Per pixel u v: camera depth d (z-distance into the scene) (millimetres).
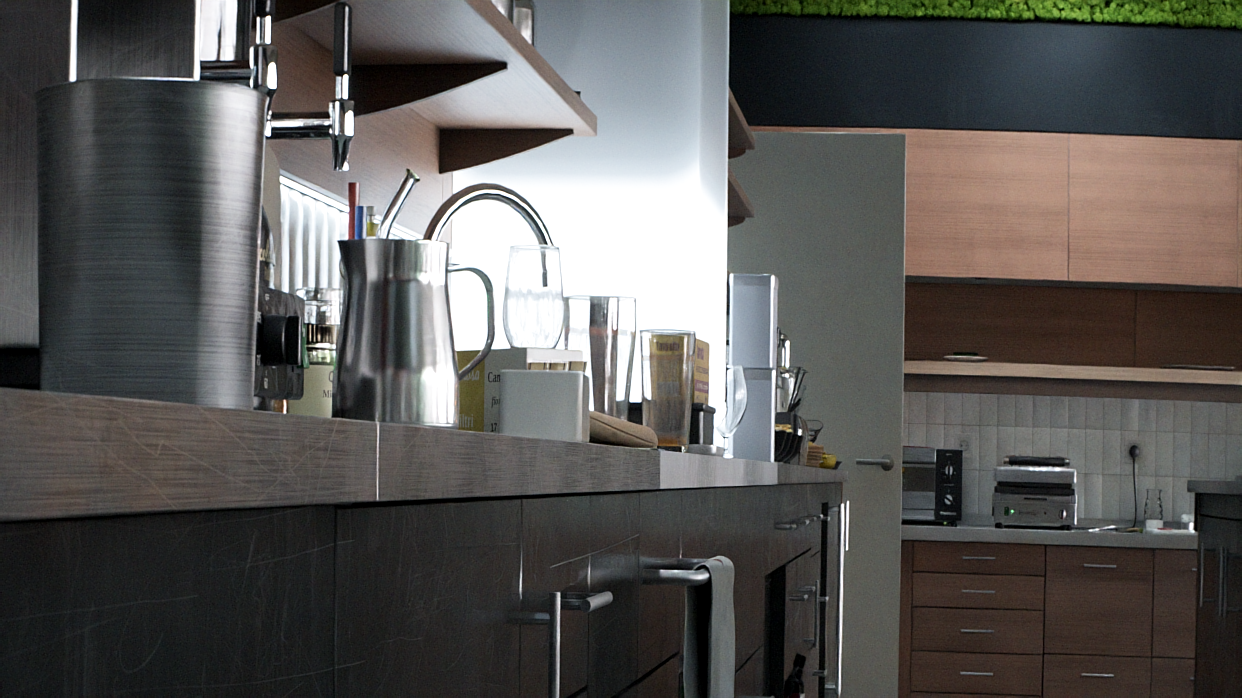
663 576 2419
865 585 9189
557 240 4404
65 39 1179
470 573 1496
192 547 920
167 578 890
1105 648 9538
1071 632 9553
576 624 1964
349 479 1088
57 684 776
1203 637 6165
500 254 4420
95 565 810
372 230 3524
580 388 1986
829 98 9841
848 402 9161
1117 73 9675
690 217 4370
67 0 1177
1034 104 9729
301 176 3349
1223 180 9638
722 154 4873
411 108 4055
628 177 4381
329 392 2354
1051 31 9702
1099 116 9696
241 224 1054
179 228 1031
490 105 3999
